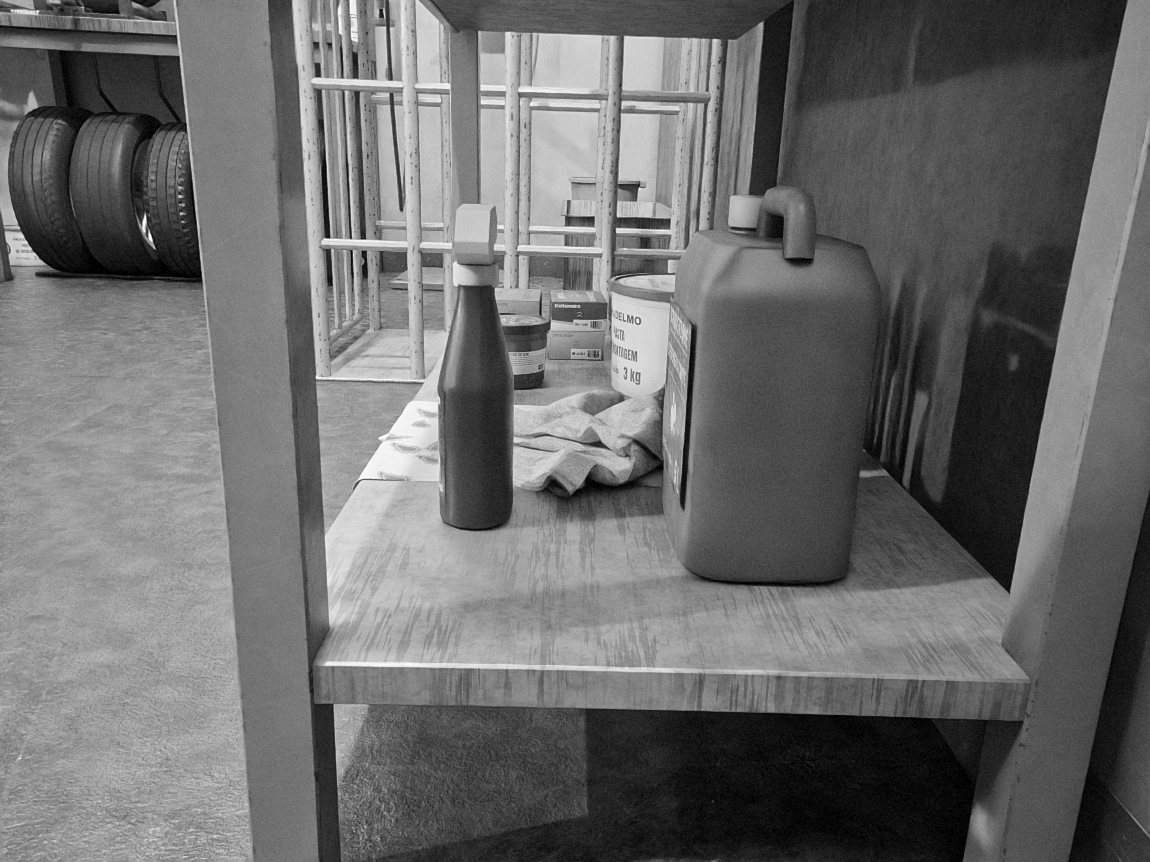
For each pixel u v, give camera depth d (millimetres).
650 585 662
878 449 1018
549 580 665
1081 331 514
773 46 1409
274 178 466
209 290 482
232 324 488
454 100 1428
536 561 695
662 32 1318
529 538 736
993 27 776
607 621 609
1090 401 505
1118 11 603
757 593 655
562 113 3668
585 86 3639
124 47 3002
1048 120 682
